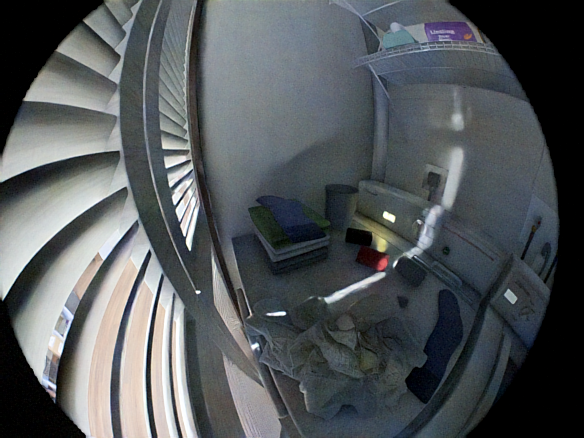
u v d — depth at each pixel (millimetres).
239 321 739
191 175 391
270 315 277
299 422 111
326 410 121
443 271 317
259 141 509
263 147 523
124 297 1201
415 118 421
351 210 543
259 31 289
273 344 201
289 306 318
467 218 320
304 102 487
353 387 147
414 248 440
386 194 537
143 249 105
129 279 1460
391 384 102
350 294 328
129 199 86
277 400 207
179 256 176
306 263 424
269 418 269
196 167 434
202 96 371
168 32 79
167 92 158
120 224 89
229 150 489
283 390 164
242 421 112
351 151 649
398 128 526
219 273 560
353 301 310
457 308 189
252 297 343
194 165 405
